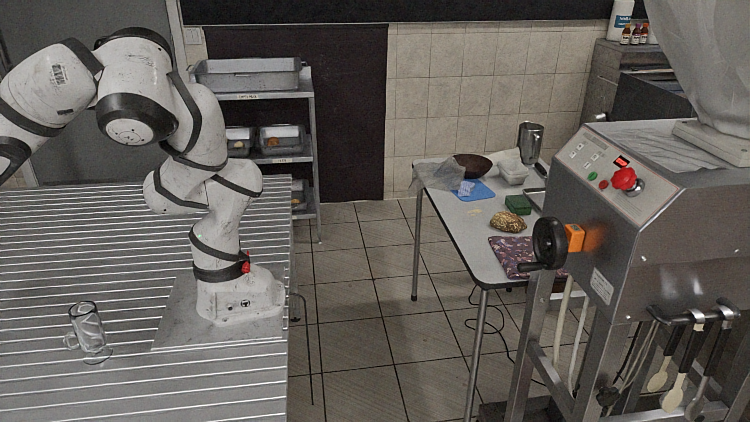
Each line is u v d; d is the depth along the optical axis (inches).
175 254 59.38
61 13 101.34
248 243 61.32
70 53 30.71
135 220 65.94
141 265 57.03
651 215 33.74
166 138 34.21
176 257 58.51
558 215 44.59
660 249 34.86
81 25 102.93
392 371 80.97
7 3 99.04
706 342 53.29
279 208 69.49
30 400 40.43
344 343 86.40
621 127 43.04
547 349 85.64
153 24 104.99
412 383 78.81
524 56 121.26
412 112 123.38
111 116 30.16
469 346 86.06
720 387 48.14
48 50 30.32
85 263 57.25
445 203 70.67
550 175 45.54
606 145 40.38
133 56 31.93
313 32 110.50
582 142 42.83
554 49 121.66
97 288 53.25
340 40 112.17
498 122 128.42
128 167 118.45
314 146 102.81
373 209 128.83
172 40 106.71
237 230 46.82
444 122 126.02
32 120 31.96
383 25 111.81
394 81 118.99
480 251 59.97
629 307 37.19
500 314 93.46
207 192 42.81
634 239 34.45
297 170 125.32
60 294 52.31
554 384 48.27
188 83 35.33
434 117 125.02
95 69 31.28
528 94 126.12
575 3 116.33
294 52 111.82
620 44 114.27
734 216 34.52
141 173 119.64
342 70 115.36
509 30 117.68
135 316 49.43
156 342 45.83
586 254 40.53
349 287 100.16
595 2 116.98
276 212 68.24
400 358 83.45
